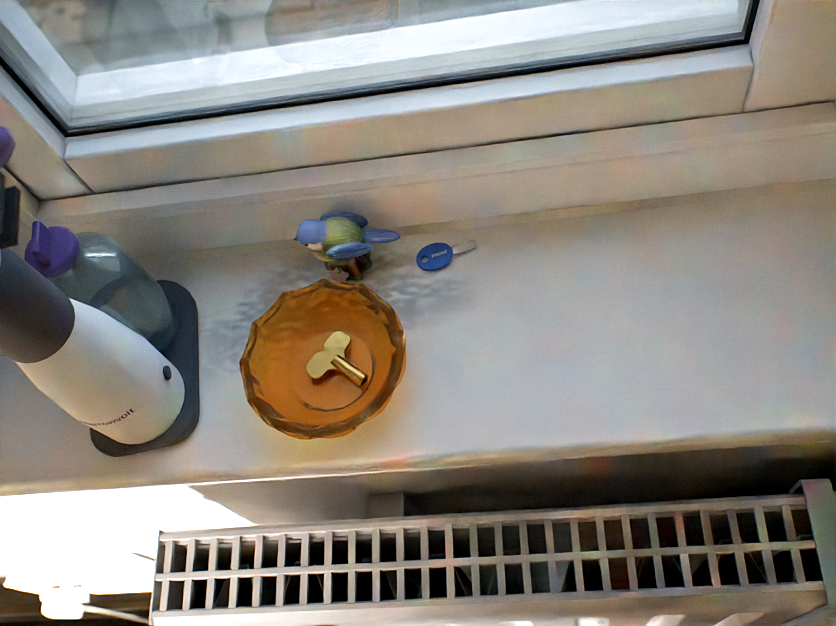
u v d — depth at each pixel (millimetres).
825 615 579
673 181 534
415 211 560
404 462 515
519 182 532
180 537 645
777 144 501
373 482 684
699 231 540
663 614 595
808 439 486
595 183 534
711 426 488
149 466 541
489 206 556
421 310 552
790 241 526
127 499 720
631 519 598
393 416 525
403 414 524
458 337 539
